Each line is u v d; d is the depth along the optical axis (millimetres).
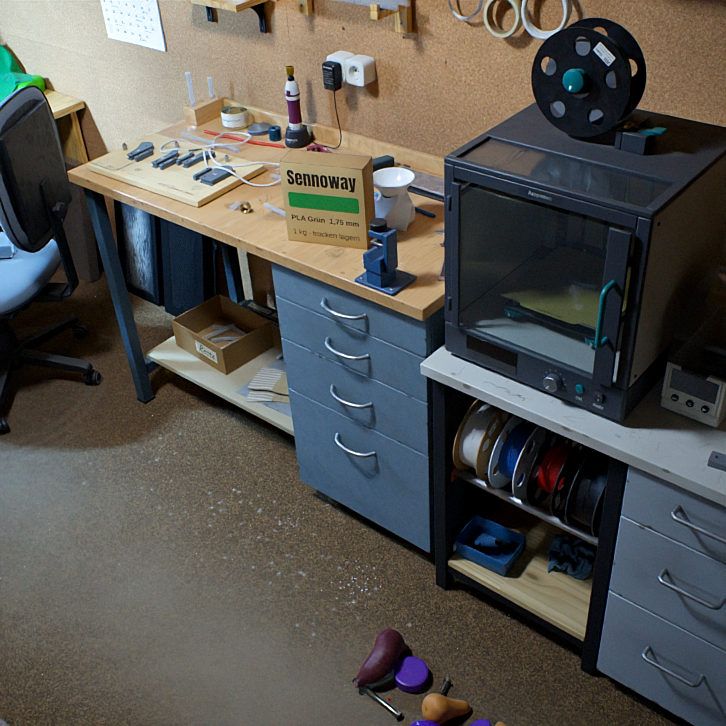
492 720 2122
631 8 1931
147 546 2624
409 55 2369
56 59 3450
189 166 2562
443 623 2347
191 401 3149
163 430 3034
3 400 3088
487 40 2196
